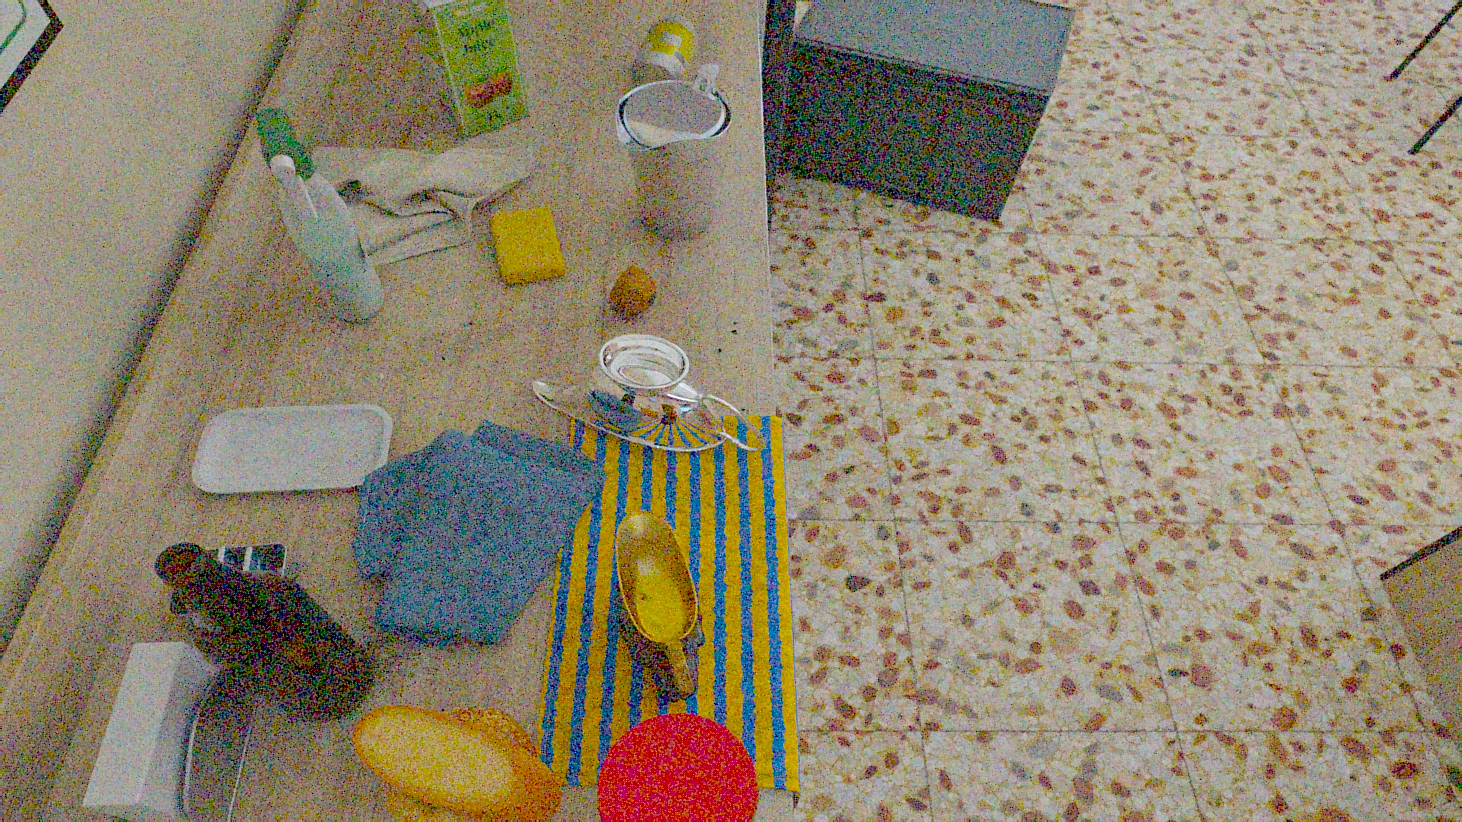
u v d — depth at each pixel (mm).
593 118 1186
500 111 1149
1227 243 2401
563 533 808
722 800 555
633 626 691
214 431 877
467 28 1037
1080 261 2342
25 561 727
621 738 570
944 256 2334
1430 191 2553
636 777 560
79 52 780
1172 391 2109
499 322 982
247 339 956
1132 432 2038
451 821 660
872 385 2087
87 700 738
